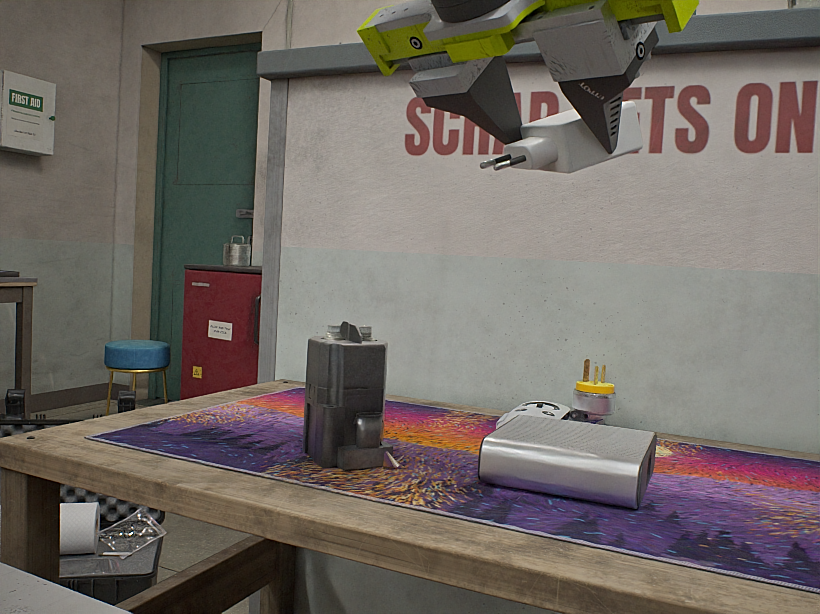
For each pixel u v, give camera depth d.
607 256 0.717
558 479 0.465
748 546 0.402
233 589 0.776
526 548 0.388
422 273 0.802
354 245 0.837
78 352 3.993
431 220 0.795
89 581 1.614
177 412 0.664
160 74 4.185
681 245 0.687
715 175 0.672
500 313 0.765
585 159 0.386
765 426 0.660
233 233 4.016
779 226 0.650
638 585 0.348
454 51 0.350
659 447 0.627
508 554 0.378
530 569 0.362
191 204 4.138
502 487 0.489
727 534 0.420
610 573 0.360
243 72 3.957
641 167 0.700
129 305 4.123
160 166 4.203
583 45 0.320
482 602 0.783
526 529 0.413
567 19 0.316
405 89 0.804
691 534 0.417
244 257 3.300
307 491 0.462
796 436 0.649
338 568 0.860
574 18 0.313
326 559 0.866
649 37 0.334
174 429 0.595
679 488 0.507
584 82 0.340
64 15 3.735
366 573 0.844
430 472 0.516
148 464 0.499
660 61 0.689
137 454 0.521
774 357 0.655
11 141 3.384
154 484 0.466
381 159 0.819
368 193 0.827
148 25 4.005
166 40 3.952
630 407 0.711
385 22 0.395
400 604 0.826
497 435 0.500
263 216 3.708
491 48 0.336
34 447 0.522
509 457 0.478
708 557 0.384
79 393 4.019
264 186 3.700
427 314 0.801
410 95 0.802
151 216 4.215
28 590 0.330
